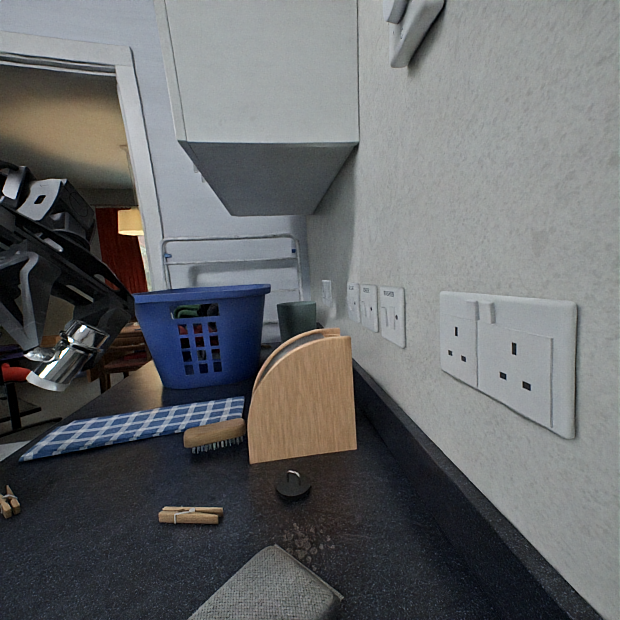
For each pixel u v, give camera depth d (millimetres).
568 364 207
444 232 342
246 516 398
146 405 768
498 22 262
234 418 633
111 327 345
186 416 665
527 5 237
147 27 1428
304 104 594
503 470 286
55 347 293
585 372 205
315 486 440
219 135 583
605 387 195
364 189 606
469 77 295
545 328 218
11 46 1375
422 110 377
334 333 580
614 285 185
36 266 282
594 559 218
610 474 199
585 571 225
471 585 309
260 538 366
